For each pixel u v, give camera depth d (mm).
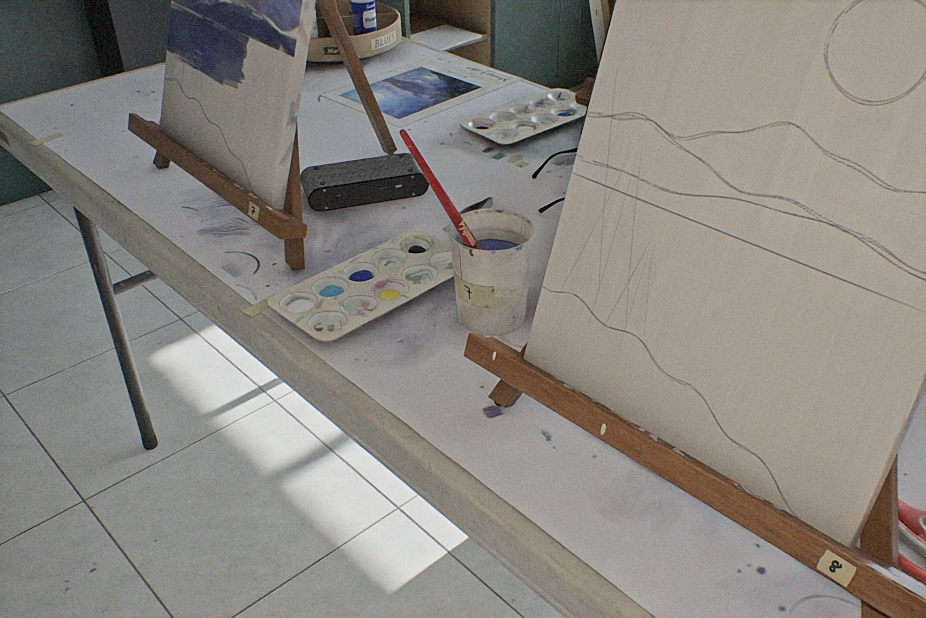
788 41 599
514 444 812
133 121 1255
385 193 1203
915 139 553
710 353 669
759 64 615
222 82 1098
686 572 692
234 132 1089
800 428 628
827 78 585
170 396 2030
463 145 1359
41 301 2361
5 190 2801
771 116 614
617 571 693
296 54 983
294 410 1984
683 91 656
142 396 1814
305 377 932
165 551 1659
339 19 1168
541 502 753
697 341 675
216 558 1644
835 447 612
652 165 682
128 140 1393
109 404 2010
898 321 574
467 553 1645
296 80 997
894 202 566
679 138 663
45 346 2195
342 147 1359
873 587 589
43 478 1821
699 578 688
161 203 1215
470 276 912
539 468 787
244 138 1073
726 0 625
